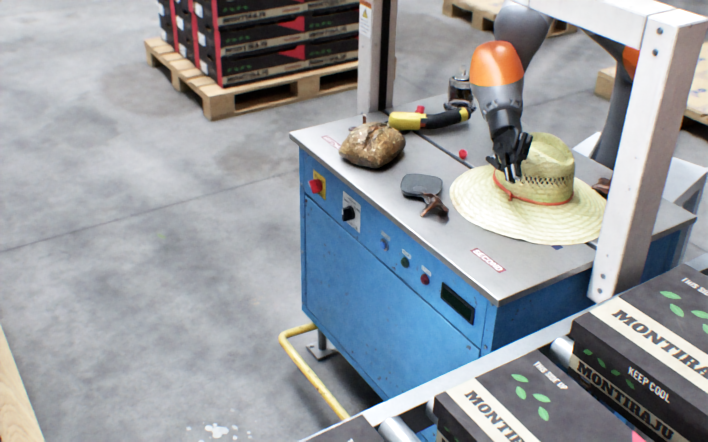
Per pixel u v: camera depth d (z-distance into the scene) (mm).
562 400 1197
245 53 4118
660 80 1444
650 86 1467
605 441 1129
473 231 1808
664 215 1888
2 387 2254
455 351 1819
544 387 1220
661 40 1420
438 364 1901
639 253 1674
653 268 1929
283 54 4250
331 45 4394
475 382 1226
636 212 1591
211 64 4193
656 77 1450
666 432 1249
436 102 2436
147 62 4828
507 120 1801
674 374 1237
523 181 1827
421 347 1950
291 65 4310
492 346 1692
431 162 2094
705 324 1344
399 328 2021
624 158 1566
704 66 4594
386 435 1294
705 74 4484
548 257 1725
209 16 4027
